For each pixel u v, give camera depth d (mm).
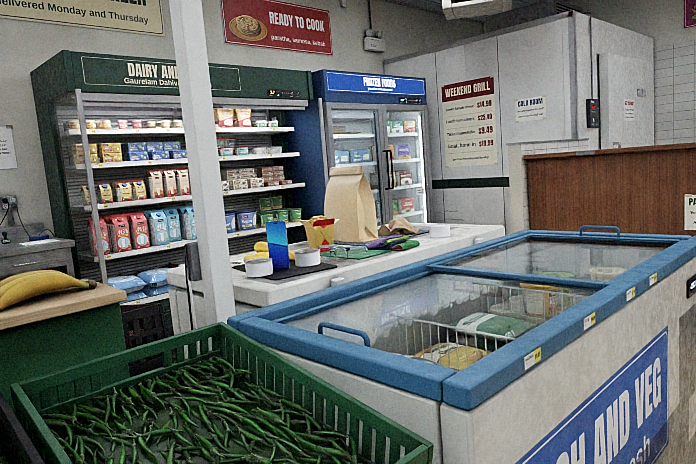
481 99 5250
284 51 5096
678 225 3174
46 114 3431
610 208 3440
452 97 5486
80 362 993
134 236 3523
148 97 3422
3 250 2970
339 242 2197
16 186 3572
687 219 3133
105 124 3477
